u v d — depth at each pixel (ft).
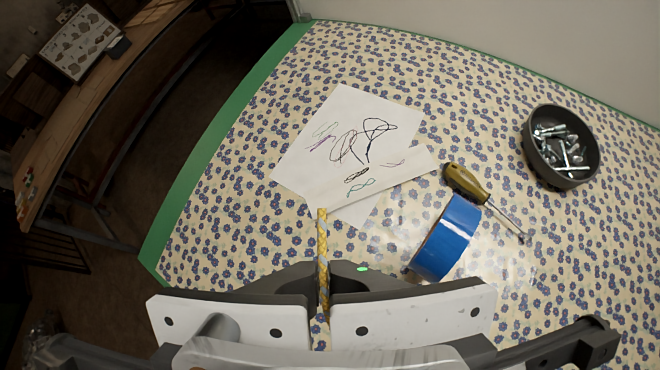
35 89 2.867
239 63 6.015
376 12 1.986
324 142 1.724
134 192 5.193
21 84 2.633
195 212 1.743
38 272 5.257
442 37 1.895
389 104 1.742
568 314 0.978
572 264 1.074
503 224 1.285
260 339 0.169
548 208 1.236
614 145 1.231
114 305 4.176
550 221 1.206
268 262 1.501
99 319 4.120
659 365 0.681
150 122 6.061
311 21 2.362
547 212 1.230
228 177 1.789
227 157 1.860
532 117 1.371
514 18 1.338
